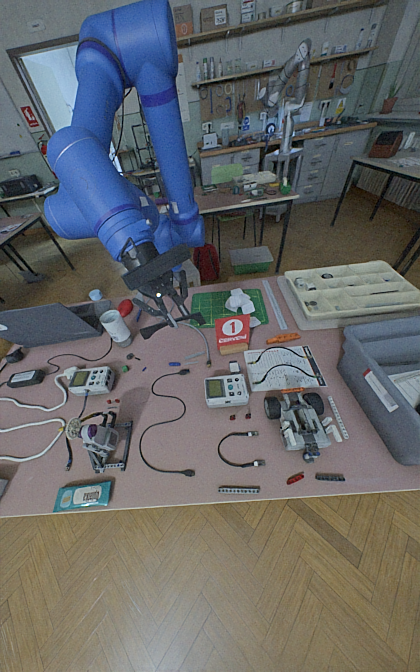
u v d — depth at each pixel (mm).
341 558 808
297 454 453
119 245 354
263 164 3471
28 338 742
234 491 424
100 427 437
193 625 747
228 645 710
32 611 818
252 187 1774
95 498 430
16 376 670
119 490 450
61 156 314
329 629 706
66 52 4223
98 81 532
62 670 719
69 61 4298
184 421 533
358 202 3122
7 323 637
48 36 2448
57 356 748
